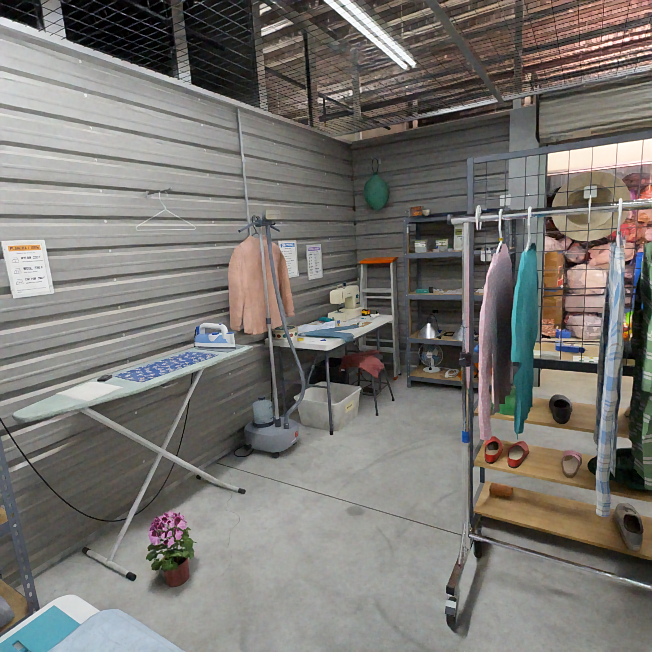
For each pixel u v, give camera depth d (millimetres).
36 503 1984
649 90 2920
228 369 3029
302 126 3657
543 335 5685
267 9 3486
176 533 1835
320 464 2836
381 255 4499
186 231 2655
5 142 1820
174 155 2551
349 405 3416
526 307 1408
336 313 3812
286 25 3761
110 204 2224
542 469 1965
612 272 1286
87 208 2123
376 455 2907
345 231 4399
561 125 3246
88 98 2121
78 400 1806
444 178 4019
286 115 6570
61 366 2051
